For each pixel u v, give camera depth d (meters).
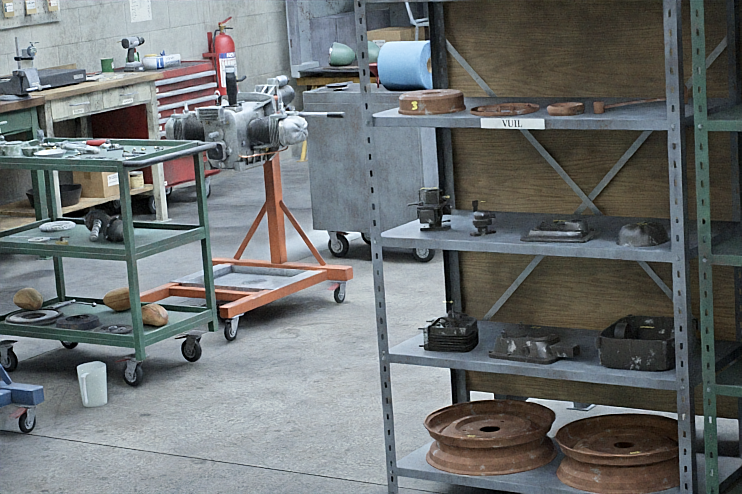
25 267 9.580
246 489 5.704
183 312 7.369
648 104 5.014
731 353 5.069
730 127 4.589
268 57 12.689
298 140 7.868
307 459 5.967
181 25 11.835
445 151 5.585
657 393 5.386
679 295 5.280
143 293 7.985
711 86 5.092
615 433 5.286
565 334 5.392
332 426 6.319
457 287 5.664
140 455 6.137
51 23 10.773
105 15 11.186
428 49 8.868
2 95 9.546
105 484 5.851
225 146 7.933
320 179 9.162
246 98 8.121
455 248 5.114
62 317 7.277
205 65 11.221
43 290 8.958
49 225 7.556
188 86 11.087
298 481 5.748
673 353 4.908
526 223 5.289
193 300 8.495
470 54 5.495
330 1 13.090
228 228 10.317
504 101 5.314
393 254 9.251
